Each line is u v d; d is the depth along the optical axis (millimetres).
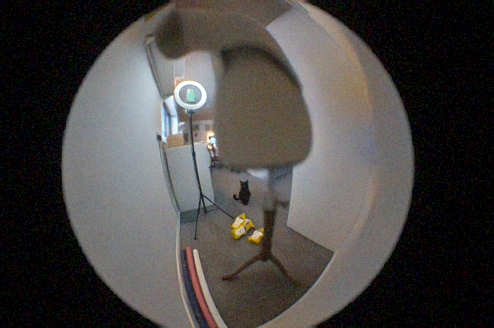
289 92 139
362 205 232
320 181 519
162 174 865
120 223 145
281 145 147
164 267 257
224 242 731
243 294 257
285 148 150
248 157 165
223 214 1167
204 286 288
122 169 240
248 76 134
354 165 296
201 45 106
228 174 3062
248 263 376
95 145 78
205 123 4595
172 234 632
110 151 161
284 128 138
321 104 400
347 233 285
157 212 520
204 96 844
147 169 521
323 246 436
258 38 88
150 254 225
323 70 271
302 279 261
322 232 476
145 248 218
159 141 871
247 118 141
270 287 281
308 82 408
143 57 166
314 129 500
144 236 260
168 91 801
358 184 273
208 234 831
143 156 476
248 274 410
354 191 295
